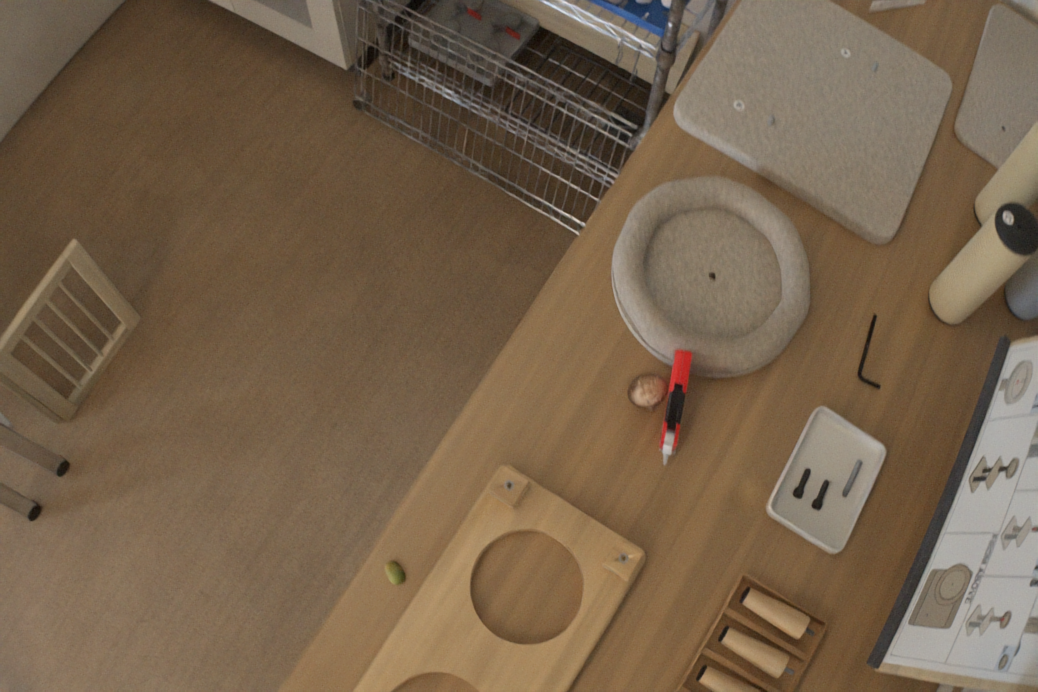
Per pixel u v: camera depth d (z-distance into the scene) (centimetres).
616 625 99.6
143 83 221.4
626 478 105.7
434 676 97.0
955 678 76.4
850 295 114.8
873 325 112.8
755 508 104.6
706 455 106.9
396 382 193.5
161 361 193.8
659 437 107.5
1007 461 89.2
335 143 214.6
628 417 108.4
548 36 227.6
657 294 112.6
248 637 173.2
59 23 211.9
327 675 96.6
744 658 96.8
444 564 99.9
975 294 104.6
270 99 219.2
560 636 97.3
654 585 101.3
